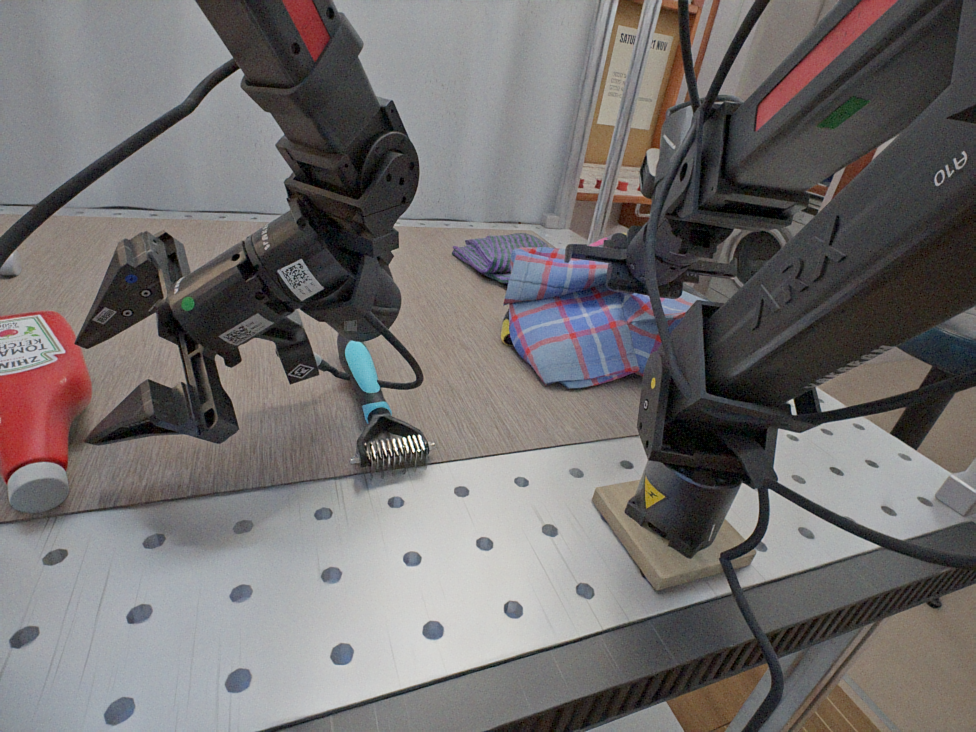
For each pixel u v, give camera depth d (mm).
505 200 1109
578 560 357
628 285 532
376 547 344
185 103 281
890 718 1181
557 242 1043
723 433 352
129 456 382
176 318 343
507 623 309
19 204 844
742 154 297
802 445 519
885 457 520
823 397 615
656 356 348
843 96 223
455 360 570
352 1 844
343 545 342
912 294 191
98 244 717
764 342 248
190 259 714
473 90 975
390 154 345
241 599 312
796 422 290
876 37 199
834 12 228
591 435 482
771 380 274
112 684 252
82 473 362
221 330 337
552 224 1125
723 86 2732
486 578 334
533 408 508
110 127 821
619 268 522
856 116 235
